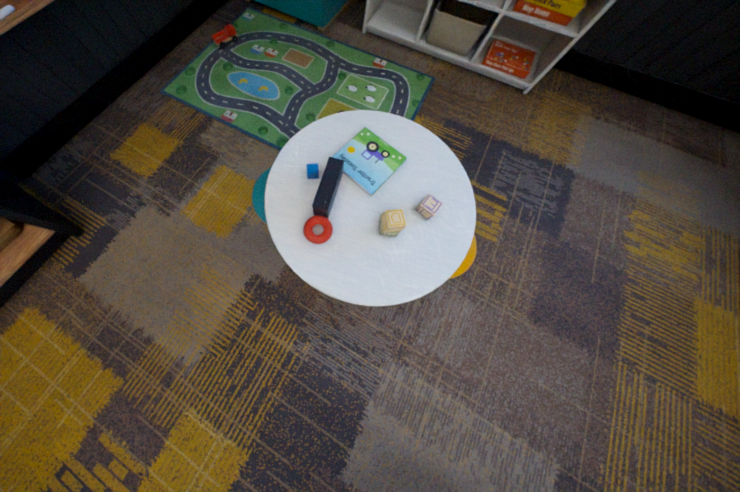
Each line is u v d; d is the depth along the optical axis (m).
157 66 1.560
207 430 0.894
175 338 1.002
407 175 0.735
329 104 1.442
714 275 1.094
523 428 0.897
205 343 0.995
